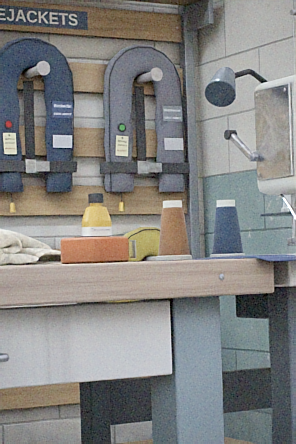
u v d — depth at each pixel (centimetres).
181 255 226.9
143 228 448.1
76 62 442.9
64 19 440.9
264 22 431.3
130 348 145.6
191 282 143.9
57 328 141.0
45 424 434.2
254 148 438.3
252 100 439.0
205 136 468.3
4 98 421.9
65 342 141.4
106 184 442.5
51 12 438.5
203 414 150.8
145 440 446.7
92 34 446.4
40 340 139.9
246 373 231.5
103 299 138.1
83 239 151.3
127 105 445.9
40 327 139.9
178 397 149.2
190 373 150.1
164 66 454.3
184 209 462.8
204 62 468.1
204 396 151.0
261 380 233.2
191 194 462.3
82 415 217.2
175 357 149.4
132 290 139.9
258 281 148.6
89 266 137.4
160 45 463.9
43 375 139.9
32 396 428.9
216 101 194.1
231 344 454.1
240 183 446.9
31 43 428.6
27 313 139.2
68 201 438.9
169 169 452.9
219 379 152.2
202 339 151.2
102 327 143.9
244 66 443.3
